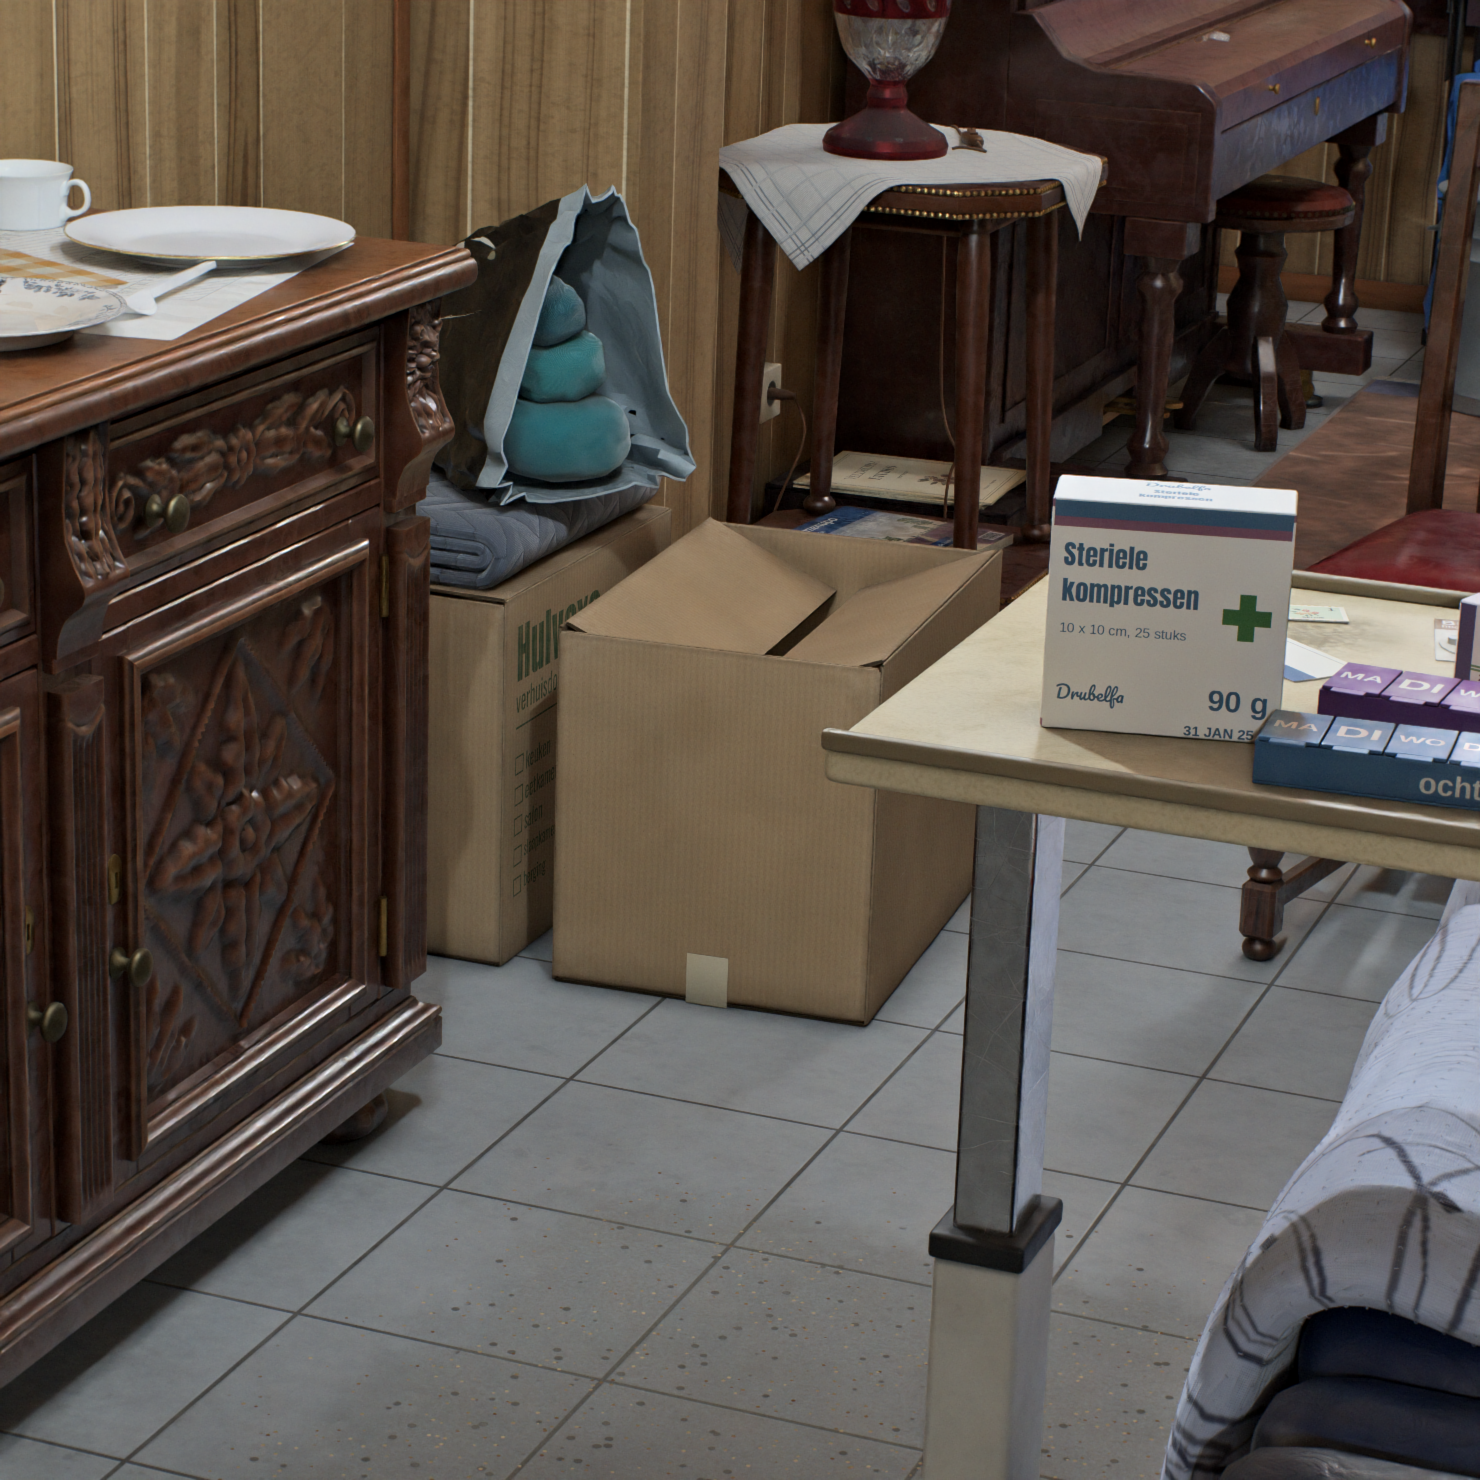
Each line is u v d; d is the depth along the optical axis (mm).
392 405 3501
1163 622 1696
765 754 4013
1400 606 1945
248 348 3139
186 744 3261
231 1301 3390
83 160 3859
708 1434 3179
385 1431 3165
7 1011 3013
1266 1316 1861
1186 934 4389
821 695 3974
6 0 3682
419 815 3668
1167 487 1711
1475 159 4401
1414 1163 1916
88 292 3135
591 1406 3220
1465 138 4403
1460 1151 1937
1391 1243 1843
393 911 3661
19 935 2999
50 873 3054
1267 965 4300
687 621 4207
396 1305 3393
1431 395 4446
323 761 3507
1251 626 1690
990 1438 1931
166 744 3219
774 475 5940
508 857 4184
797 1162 3726
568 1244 3528
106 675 3093
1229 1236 3594
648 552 4447
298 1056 3542
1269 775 1648
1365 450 6835
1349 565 4165
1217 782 1650
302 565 3397
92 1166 3155
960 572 4340
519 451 4165
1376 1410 1793
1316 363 7165
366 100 4435
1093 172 5213
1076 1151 3775
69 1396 3206
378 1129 3769
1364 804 1628
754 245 5168
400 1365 3281
